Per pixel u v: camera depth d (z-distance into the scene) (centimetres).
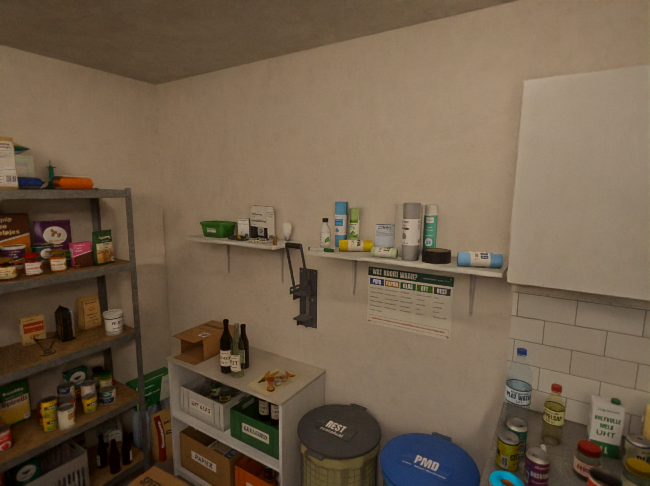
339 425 178.2
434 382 179.6
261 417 229.3
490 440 168.7
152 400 261.9
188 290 272.5
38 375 218.7
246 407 221.4
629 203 109.1
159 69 229.6
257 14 155.8
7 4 148.8
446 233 167.9
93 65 222.9
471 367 169.3
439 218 168.8
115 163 245.1
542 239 122.1
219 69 228.7
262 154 219.5
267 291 230.7
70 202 224.8
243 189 231.0
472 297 164.7
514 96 147.2
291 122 205.7
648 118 104.6
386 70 173.5
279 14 155.7
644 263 108.9
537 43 141.0
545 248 121.9
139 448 264.8
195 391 243.6
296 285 209.8
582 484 117.6
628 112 106.7
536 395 155.5
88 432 245.9
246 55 204.2
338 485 165.1
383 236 175.3
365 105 181.2
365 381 200.5
